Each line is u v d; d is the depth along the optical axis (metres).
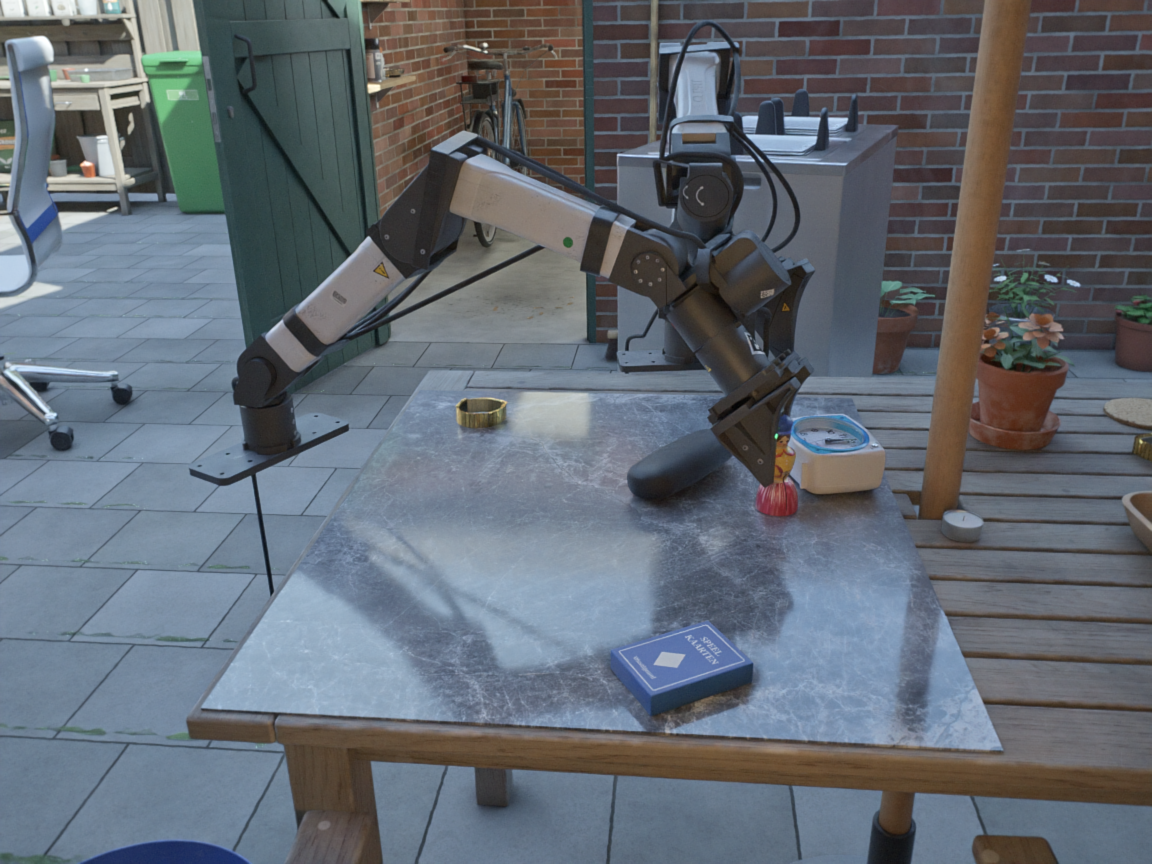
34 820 1.667
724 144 1.140
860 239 2.387
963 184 0.930
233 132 3.017
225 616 2.223
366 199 3.759
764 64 3.519
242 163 3.072
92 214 6.832
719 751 0.722
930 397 1.351
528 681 0.791
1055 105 3.474
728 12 3.466
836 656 0.814
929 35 3.429
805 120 2.700
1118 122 3.474
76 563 2.452
